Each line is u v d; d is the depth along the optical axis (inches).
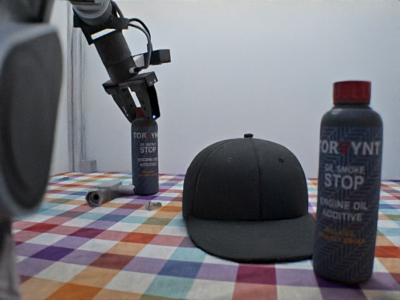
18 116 3.53
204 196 15.90
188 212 16.96
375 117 9.84
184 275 11.43
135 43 36.63
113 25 21.21
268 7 33.28
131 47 36.77
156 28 35.96
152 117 23.96
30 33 4.01
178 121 36.43
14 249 4.49
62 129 36.72
